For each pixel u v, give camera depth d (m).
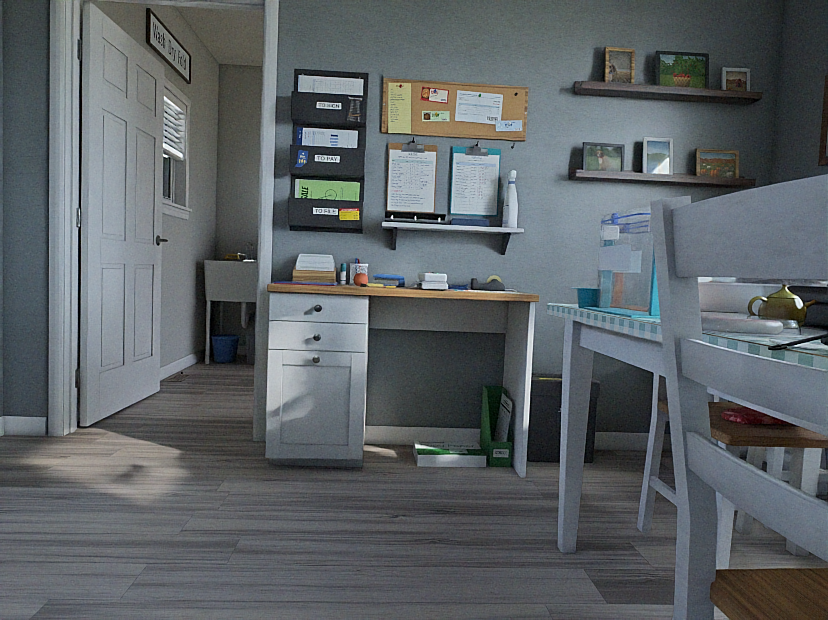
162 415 3.153
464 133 2.725
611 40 2.750
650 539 1.882
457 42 2.709
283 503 2.045
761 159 2.828
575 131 2.768
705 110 2.797
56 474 2.228
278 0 2.647
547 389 2.595
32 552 1.632
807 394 0.488
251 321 5.423
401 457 2.609
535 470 2.510
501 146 2.752
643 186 2.803
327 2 2.664
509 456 2.532
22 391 2.698
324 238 2.732
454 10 2.699
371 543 1.772
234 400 3.575
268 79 2.655
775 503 0.539
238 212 5.353
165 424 2.980
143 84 3.309
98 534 1.756
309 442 2.353
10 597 1.413
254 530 1.826
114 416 3.092
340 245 2.738
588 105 2.763
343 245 2.739
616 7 2.741
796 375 0.497
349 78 2.687
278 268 2.729
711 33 2.775
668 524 2.005
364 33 2.683
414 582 1.559
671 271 0.705
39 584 1.474
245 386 4.005
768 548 1.853
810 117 2.588
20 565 1.561
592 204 2.795
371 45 2.688
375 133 2.715
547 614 1.437
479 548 1.770
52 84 2.606
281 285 2.275
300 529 1.847
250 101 5.296
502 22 2.715
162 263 4.074
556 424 2.612
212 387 3.927
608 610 1.466
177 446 2.631
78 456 2.442
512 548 1.779
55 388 2.688
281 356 2.317
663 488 1.805
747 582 0.734
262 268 2.708
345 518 1.943
